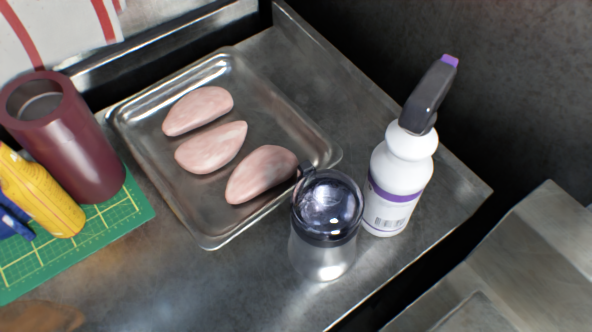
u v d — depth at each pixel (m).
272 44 0.876
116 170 0.666
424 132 0.471
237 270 0.635
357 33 0.847
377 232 0.649
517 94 0.613
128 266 0.638
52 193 0.577
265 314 0.603
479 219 0.835
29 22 0.564
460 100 0.711
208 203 0.691
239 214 0.681
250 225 0.631
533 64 0.567
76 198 0.660
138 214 0.678
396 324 0.597
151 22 0.761
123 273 0.633
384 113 0.733
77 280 0.627
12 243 0.653
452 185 0.681
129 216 0.677
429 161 0.530
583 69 0.516
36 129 0.516
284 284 0.625
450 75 0.441
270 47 0.872
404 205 0.572
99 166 0.623
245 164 0.697
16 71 0.577
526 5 0.533
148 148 0.743
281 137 0.757
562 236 0.481
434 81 0.436
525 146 0.649
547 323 0.555
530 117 0.615
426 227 0.672
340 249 0.540
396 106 0.717
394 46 0.776
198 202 0.692
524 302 0.572
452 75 0.442
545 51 0.544
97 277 0.629
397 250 0.652
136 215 0.677
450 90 0.718
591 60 0.503
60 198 0.595
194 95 0.770
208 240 0.617
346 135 0.761
